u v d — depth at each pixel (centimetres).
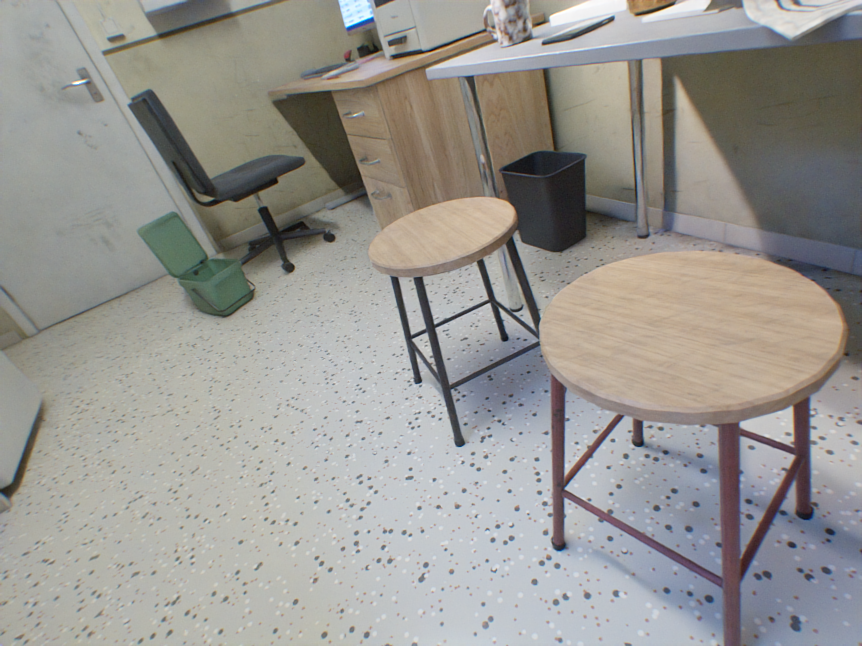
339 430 129.9
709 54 129.6
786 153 124.9
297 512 110.6
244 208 292.2
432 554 92.8
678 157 152.3
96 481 141.3
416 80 158.4
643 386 51.5
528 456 105.5
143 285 284.5
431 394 131.5
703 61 131.8
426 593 86.9
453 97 166.5
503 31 106.8
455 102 167.5
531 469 102.5
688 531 83.1
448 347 147.4
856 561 72.7
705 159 144.8
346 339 168.2
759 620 70.1
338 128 300.6
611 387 52.7
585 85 170.3
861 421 90.8
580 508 92.1
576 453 102.7
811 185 123.4
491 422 116.8
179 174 215.3
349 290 200.2
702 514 84.8
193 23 248.4
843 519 77.9
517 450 107.7
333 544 100.9
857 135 110.3
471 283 176.2
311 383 152.0
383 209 199.1
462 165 177.6
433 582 88.2
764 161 130.5
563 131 190.4
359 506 107.1
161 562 109.7
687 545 81.3
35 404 179.5
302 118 288.9
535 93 180.8
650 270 69.0
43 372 219.0
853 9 47.2
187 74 255.1
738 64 124.6
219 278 204.8
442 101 165.1
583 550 85.4
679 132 147.9
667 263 69.3
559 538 84.7
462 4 162.3
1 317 256.0
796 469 70.3
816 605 69.7
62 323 268.5
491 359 136.8
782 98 119.7
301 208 307.1
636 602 76.4
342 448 123.9
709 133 139.9
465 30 166.0
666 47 64.5
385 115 157.9
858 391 96.1
